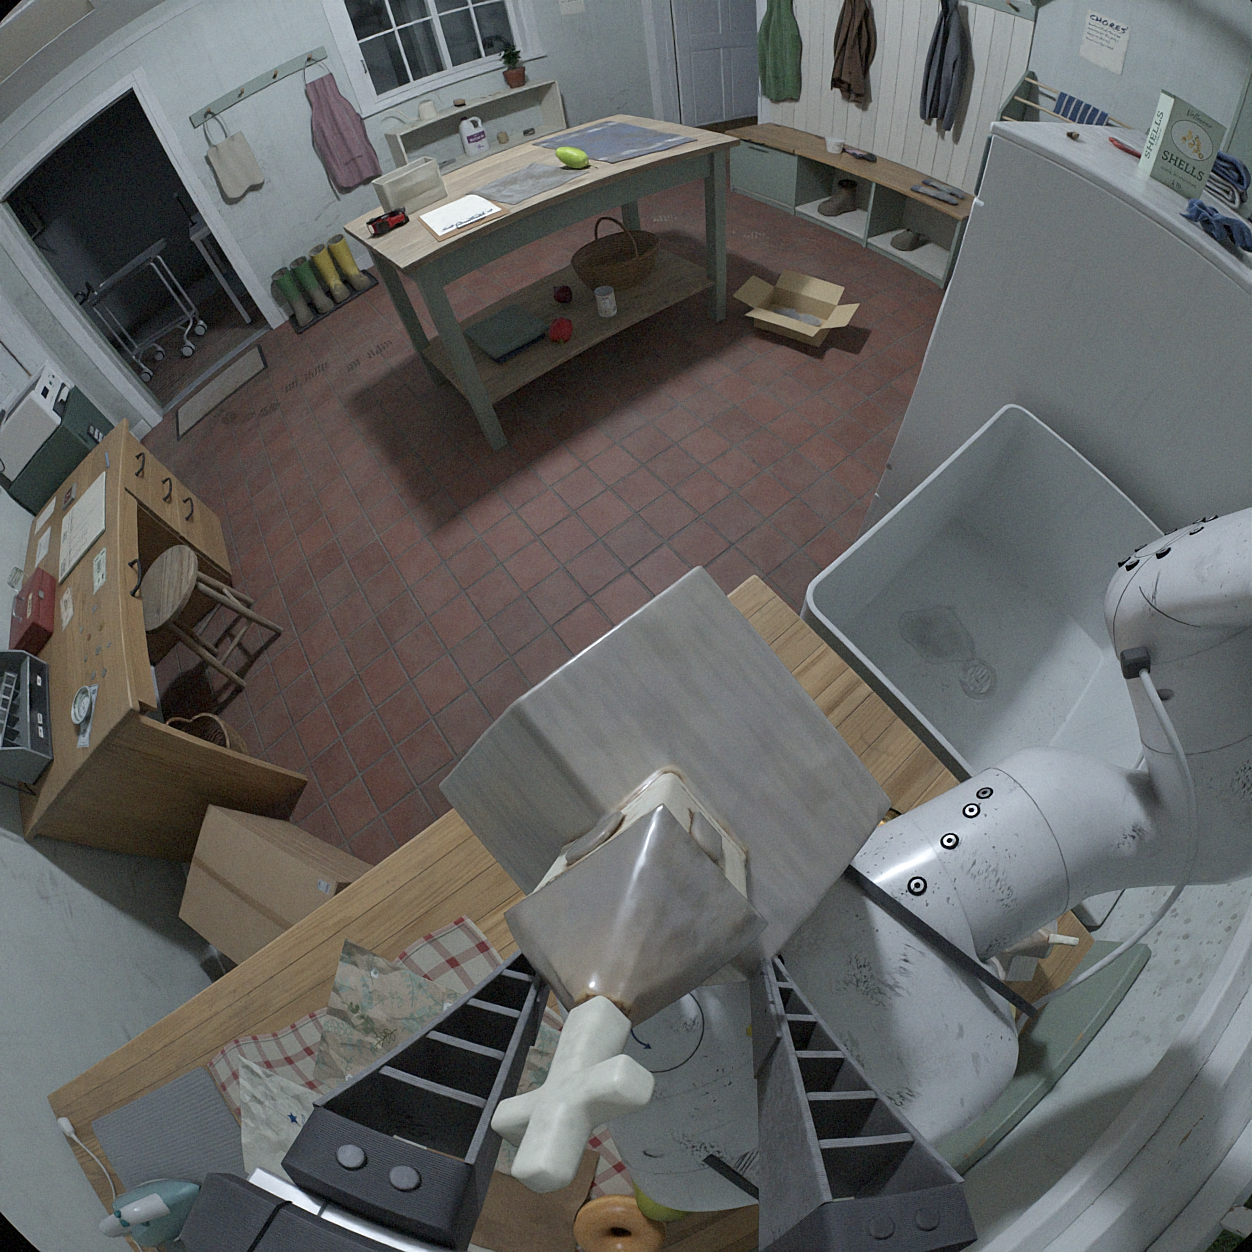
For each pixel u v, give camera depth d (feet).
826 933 0.617
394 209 4.437
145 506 4.491
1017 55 3.757
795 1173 0.185
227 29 3.705
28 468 3.858
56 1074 1.260
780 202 8.819
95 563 3.450
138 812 3.373
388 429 7.048
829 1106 0.225
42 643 3.135
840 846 0.448
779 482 5.891
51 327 5.377
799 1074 0.246
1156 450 1.965
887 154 7.136
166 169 9.050
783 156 7.820
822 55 6.220
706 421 6.395
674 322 7.362
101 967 2.396
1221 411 1.482
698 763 0.439
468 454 6.595
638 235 6.672
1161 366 1.675
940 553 3.252
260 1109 1.262
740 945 0.283
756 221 8.755
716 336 7.127
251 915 3.295
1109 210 1.396
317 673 5.483
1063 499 2.547
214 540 5.990
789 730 0.476
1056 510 2.635
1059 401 2.375
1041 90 3.990
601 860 0.302
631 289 6.711
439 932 1.599
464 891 1.672
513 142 8.856
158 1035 1.378
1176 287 1.349
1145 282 1.483
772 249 8.194
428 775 4.880
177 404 8.811
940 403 3.184
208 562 5.606
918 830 0.670
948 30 4.041
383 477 6.630
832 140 7.144
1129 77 2.651
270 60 4.818
